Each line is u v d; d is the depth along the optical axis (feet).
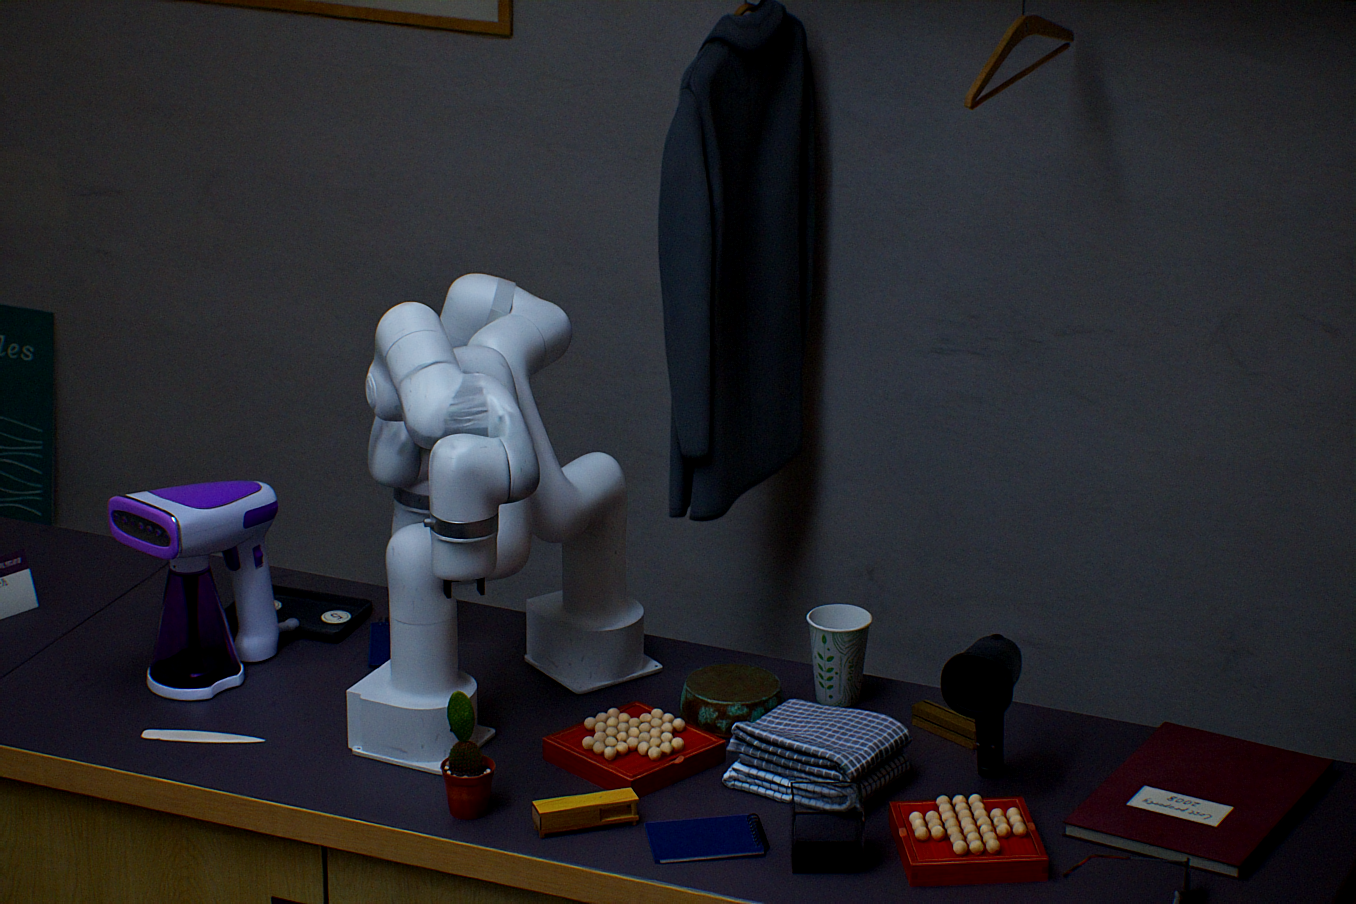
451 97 20.488
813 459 20.305
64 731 14.219
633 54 19.923
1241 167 18.695
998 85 19.097
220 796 13.731
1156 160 18.874
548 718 14.340
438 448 13.041
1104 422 19.494
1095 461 19.593
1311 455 19.066
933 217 19.506
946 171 19.385
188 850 14.074
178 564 14.398
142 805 13.905
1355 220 18.538
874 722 13.791
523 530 13.827
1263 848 13.253
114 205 21.692
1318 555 19.239
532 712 14.392
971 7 19.014
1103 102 18.887
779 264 19.138
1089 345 19.380
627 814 13.463
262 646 14.811
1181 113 18.731
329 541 21.865
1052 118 19.034
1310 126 18.470
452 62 20.410
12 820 14.396
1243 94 18.560
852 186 19.643
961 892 12.979
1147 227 19.019
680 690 14.590
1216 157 18.733
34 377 22.296
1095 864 13.184
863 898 12.935
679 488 18.783
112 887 14.297
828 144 19.618
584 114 20.174
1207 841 13.221
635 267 20.365
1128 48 18.732
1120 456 19.522
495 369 13.786
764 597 20.737
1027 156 19.164
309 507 21.842
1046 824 13.483
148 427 22.139
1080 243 19.205
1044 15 18.861
